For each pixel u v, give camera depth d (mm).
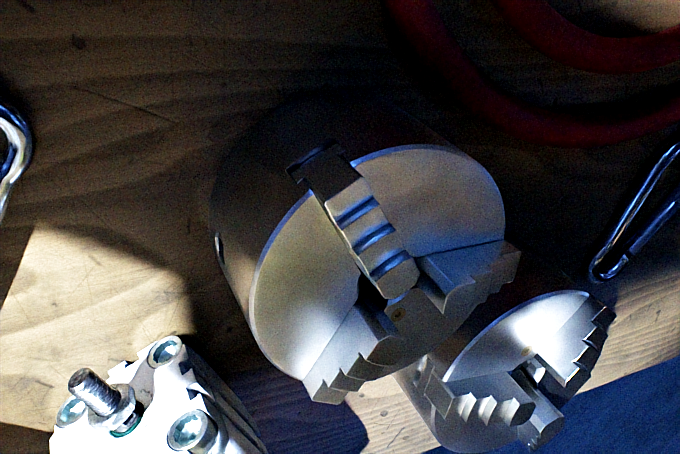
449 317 201
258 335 195
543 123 256
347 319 207
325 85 220
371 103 214
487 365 261
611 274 351
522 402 253
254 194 193
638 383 2493
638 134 286
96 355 239
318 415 318
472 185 201
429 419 268
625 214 329
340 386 207
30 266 209
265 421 303
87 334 232
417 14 204
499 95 239
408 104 240
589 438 2570
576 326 265
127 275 227
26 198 196
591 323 261
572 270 348
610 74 279
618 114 282
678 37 266
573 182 308
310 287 194
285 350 204
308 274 190
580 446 2573
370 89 229
